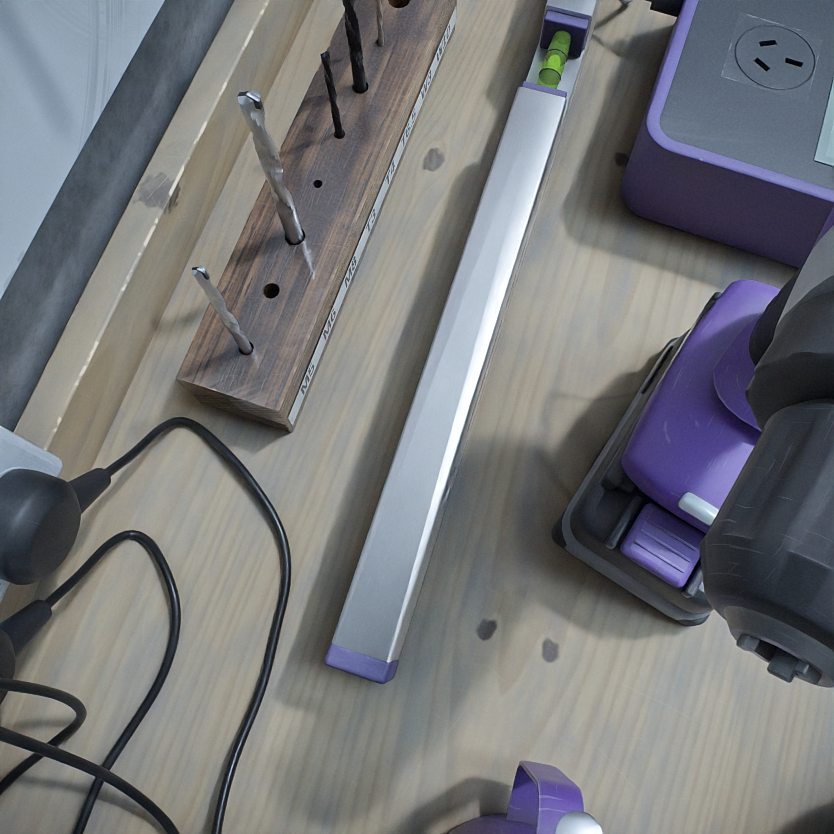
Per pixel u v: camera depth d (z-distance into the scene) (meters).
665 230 0.403
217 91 0.379
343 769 0.329
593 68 0.434
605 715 0.334
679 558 0.298
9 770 0.331
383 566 0.300
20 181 0.243
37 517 0.267
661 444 0.286
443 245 0.402
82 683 0.341
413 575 0.299
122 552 0.358
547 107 0.361
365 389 0.380
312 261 0.360
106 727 0.335
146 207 0.360
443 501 0.321
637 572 0.315
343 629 0.293
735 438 0.284
